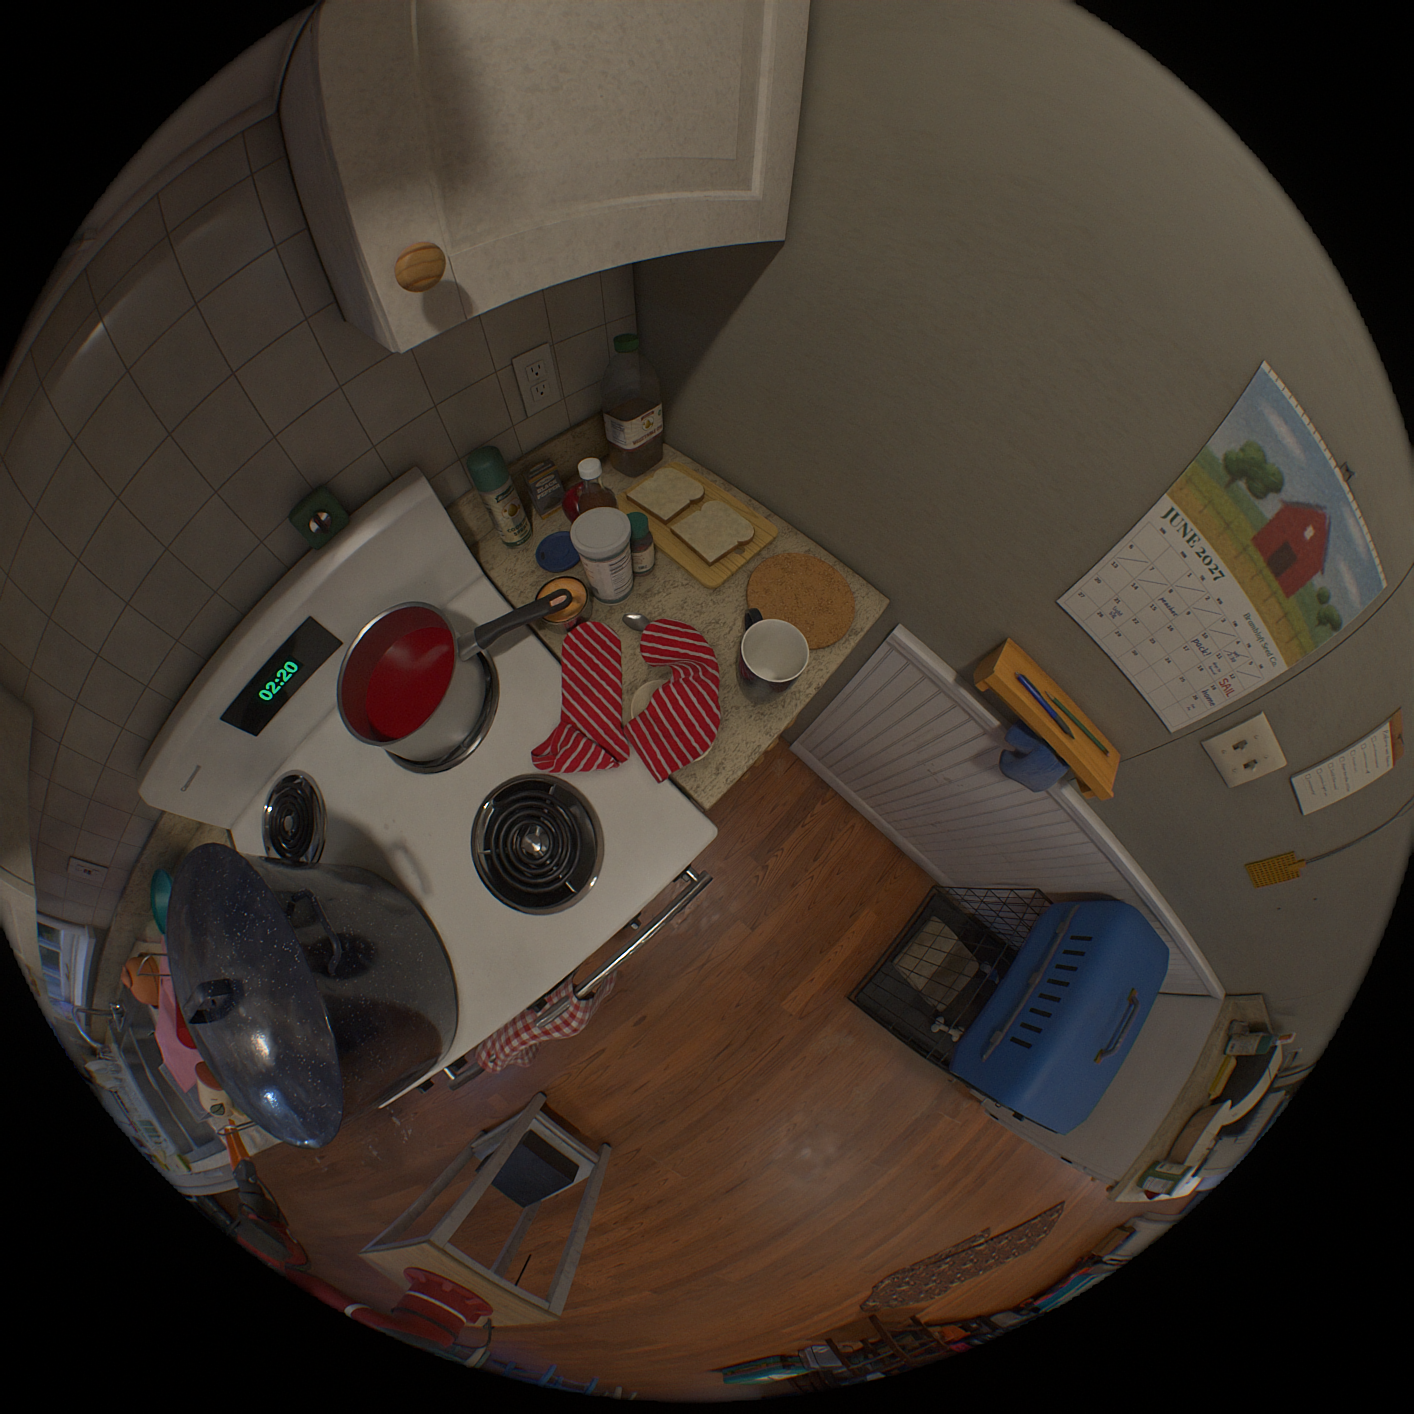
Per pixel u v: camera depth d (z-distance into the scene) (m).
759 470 0.706
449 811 0.509
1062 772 0.478
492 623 0.510
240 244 0.120
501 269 0.210
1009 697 0.486
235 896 0.202
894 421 0.455
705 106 0.166
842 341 0.423
